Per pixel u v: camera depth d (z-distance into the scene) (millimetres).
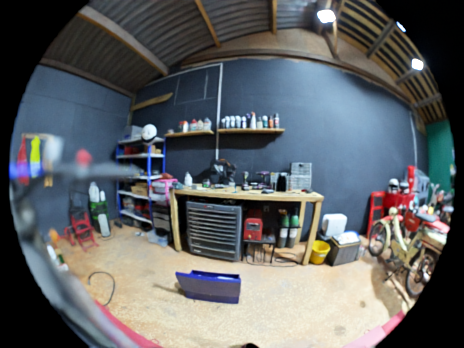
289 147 1969
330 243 1425
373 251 1053
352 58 1465
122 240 1634
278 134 1992
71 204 991
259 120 1891
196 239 1614
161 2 646
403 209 742
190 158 2303
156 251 1608
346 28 999
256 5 1099
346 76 1599
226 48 2059
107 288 633
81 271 596
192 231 1618
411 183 1011
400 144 1350
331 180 1845
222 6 1084
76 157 1389
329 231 1576
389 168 1501
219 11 1208
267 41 1873
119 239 1631
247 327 603
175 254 1631
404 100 1088
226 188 1872
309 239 1351
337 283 877
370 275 720
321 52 1652
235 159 2147
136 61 1691
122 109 2388
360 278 773
